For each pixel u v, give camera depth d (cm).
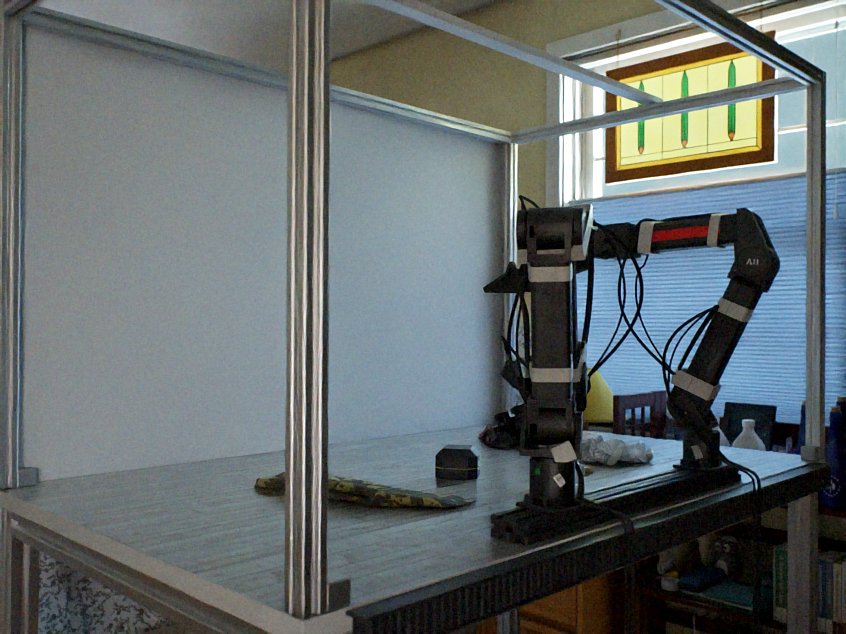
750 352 253.6
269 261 174.9
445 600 85.4
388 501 122.2
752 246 132.8
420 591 85.5
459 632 267.6
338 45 374.6
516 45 158.6
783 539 235.2
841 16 245.3
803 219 243.0
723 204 260.4
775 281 248.3
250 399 171.5
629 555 111.0
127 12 336.1
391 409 200.0
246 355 170.8
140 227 154.4
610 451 160.8
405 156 203.3
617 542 109.2
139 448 154.2
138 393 154.1
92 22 144.9
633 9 280.8
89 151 147.5
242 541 103.5
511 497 130.7
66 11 335.4
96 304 148.4
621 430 243.0
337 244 188.0
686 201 268.7
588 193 307.1
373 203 195.8
